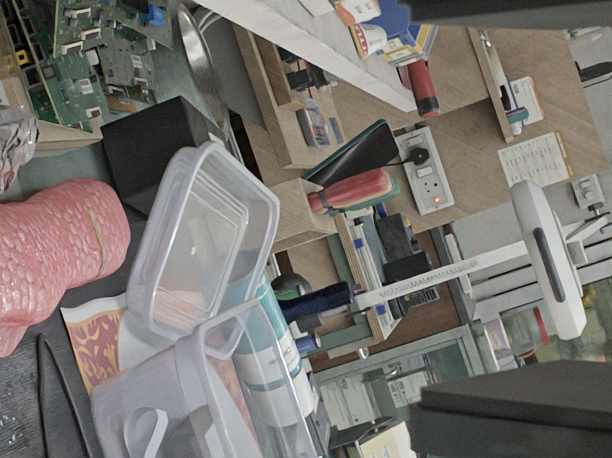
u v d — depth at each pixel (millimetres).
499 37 3833
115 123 1430
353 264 3087
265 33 871
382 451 2029
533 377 184
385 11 1428
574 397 169
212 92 1821
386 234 3674
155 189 1417
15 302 947
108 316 1254
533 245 1588
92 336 1194
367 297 2087
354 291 2088
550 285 1587
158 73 1707
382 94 1602
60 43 1173
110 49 1430
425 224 3877
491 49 3359
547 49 3819
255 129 3145
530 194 1620
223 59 2251
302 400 1677
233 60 2250
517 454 166
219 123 1787
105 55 1407
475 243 5539
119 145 1426
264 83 2176
